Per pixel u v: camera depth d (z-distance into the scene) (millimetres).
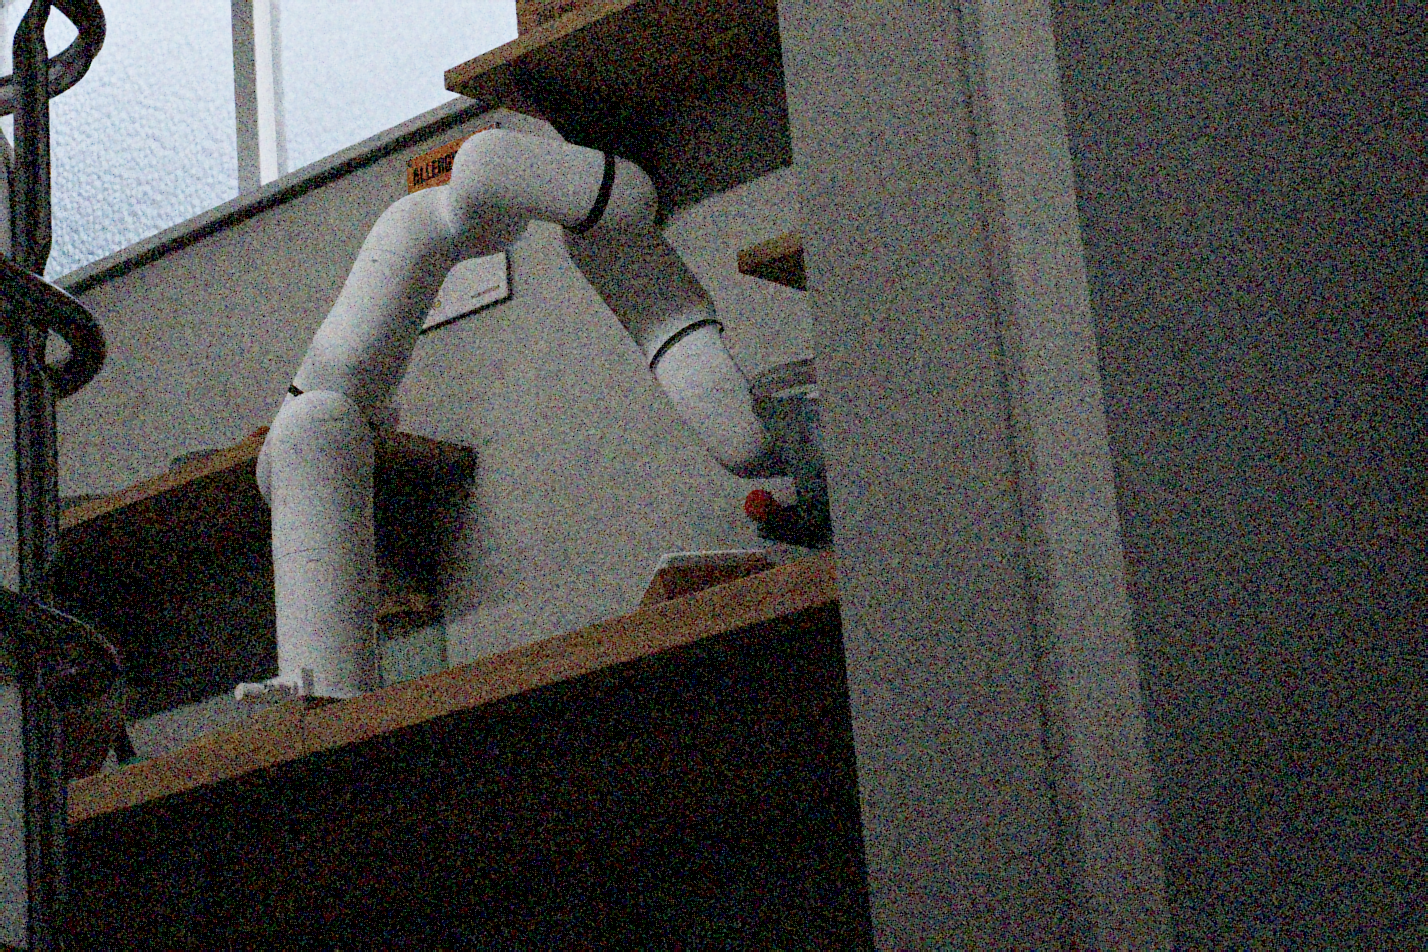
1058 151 1849
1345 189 2087
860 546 1817
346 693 3226
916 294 1828
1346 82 2130
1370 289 2071
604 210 3379
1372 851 1883
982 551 1761
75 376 2349
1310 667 1895
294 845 3471
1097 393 1804
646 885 3597
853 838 3431
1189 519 1854
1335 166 2087
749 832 3517
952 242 1819
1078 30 1928
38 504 2194
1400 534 2008
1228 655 1841
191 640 4275
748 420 3331
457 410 4036
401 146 4205
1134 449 1838
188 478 3976
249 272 4351
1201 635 1828
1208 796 1787
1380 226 2104
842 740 3196
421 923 3810
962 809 1734
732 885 3594
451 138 4146
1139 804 1718
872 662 1794
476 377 4027
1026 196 1814
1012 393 1767
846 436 1840
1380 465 2016
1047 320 1792
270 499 3409
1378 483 2008
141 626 4327
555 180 3387
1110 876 1682
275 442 3318
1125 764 1720
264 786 3202
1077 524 1754
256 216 4366
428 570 3992
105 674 2227
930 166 1841
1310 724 1877
